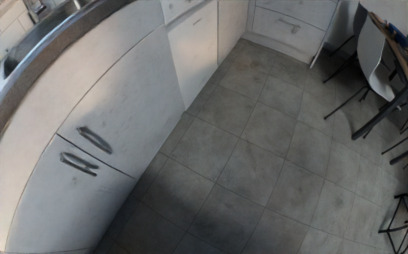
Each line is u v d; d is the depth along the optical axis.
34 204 0.295
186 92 0.951
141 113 0.656
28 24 0.396
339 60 1.421
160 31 0.530
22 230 0.241
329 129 1.043
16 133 0.222
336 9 0.763
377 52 0.500
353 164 0.887
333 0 0.723
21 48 0.356
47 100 0.283
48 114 0.297
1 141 0.184
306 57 1.343
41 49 0.213
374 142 0.933
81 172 0.463
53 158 0.345
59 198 0.391
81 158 0.448
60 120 0.337
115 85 0.472
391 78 1.001
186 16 0.641
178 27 0.612
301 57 1.379
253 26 1.350
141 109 0.645
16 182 0.234
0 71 0.246
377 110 1.075
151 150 0.859
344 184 0.835
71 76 0.321
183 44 0.704
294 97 1.200
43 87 0.261
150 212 0.886
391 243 0.413
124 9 0.358
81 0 0.481
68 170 0.408
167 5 0.486
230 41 1.202
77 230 0.502
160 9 0.470
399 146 0.853
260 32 1.365
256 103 1.194
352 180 0.835
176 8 0.532
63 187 0.401
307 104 1.161
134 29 0.428
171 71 0.714
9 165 0.211
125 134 0.616
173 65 0.706
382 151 0.879
